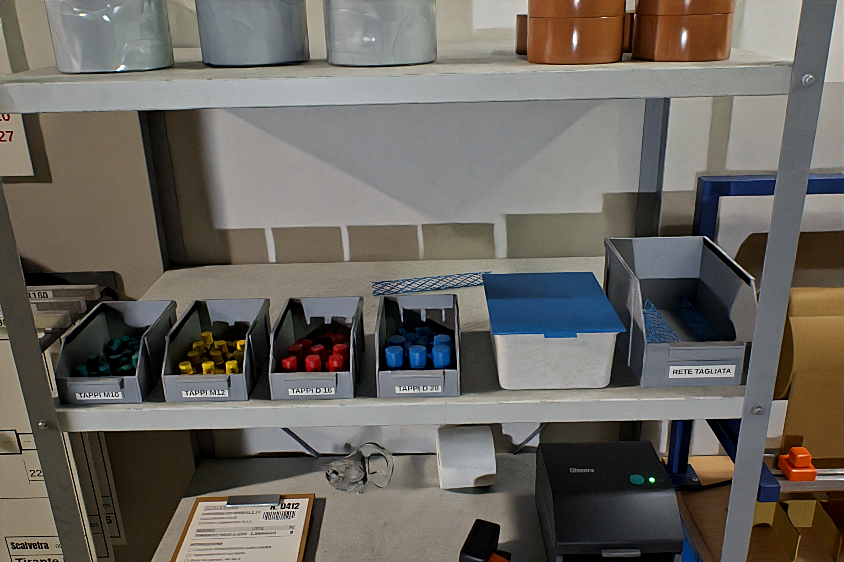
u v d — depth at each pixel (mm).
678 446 1495
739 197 1387
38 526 1421
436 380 920
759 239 1416
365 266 1398
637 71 783
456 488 1469
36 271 1441
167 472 1607
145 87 789
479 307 1204
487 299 1005
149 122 1331
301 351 977
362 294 1268
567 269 1357
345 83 787
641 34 852
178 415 933
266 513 1389
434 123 1338
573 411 930
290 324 1061
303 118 1335
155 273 1442
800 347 1103
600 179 1375
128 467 1603
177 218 1395
